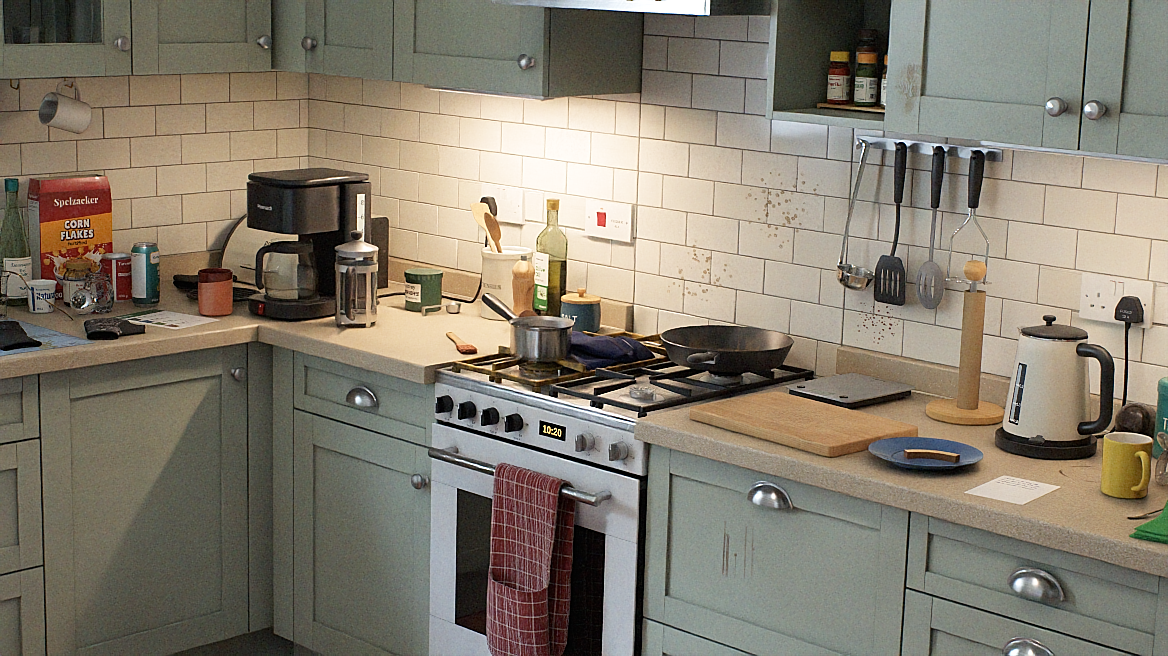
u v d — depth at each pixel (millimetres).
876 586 3361
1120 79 3231
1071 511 3115
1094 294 3651
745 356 3933
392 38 4508
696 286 4358
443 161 4902
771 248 4195
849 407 3768
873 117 3680
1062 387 3432
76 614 4279
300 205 4446
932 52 3491
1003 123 3397
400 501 4245
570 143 4581
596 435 3767
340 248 4424
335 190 4518
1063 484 3276
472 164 4828
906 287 3960
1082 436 3459
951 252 3832
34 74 4312
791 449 3458
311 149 5271
